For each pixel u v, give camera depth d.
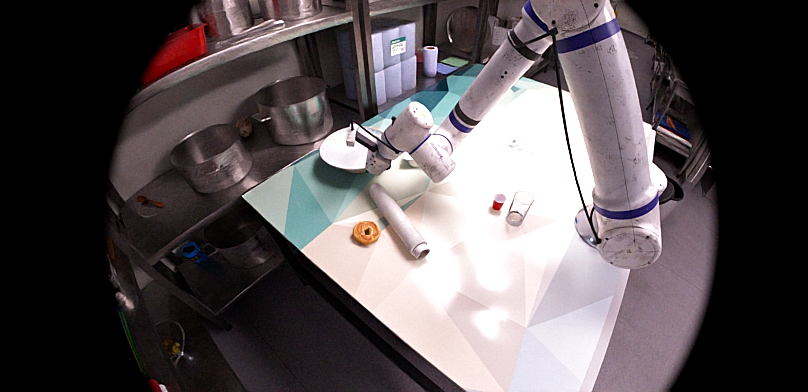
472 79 1.771
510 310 0.748
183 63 0.727
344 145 1.189
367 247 0.886
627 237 0.619
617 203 0.597
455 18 2.104
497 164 1.171
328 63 1.692
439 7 2.193
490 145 1.264
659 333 1.384
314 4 1.009
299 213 0.982
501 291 0.786
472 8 2.009
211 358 1.144
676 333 1.371
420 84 1.801
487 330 0.713
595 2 0.367
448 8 2.286
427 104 1.524
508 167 1.159
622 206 0.588
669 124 2.386
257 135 1.404
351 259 0.856
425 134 0.836
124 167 1.047
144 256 0.895
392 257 0.861
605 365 1.298
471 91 0.782
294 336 1.413
